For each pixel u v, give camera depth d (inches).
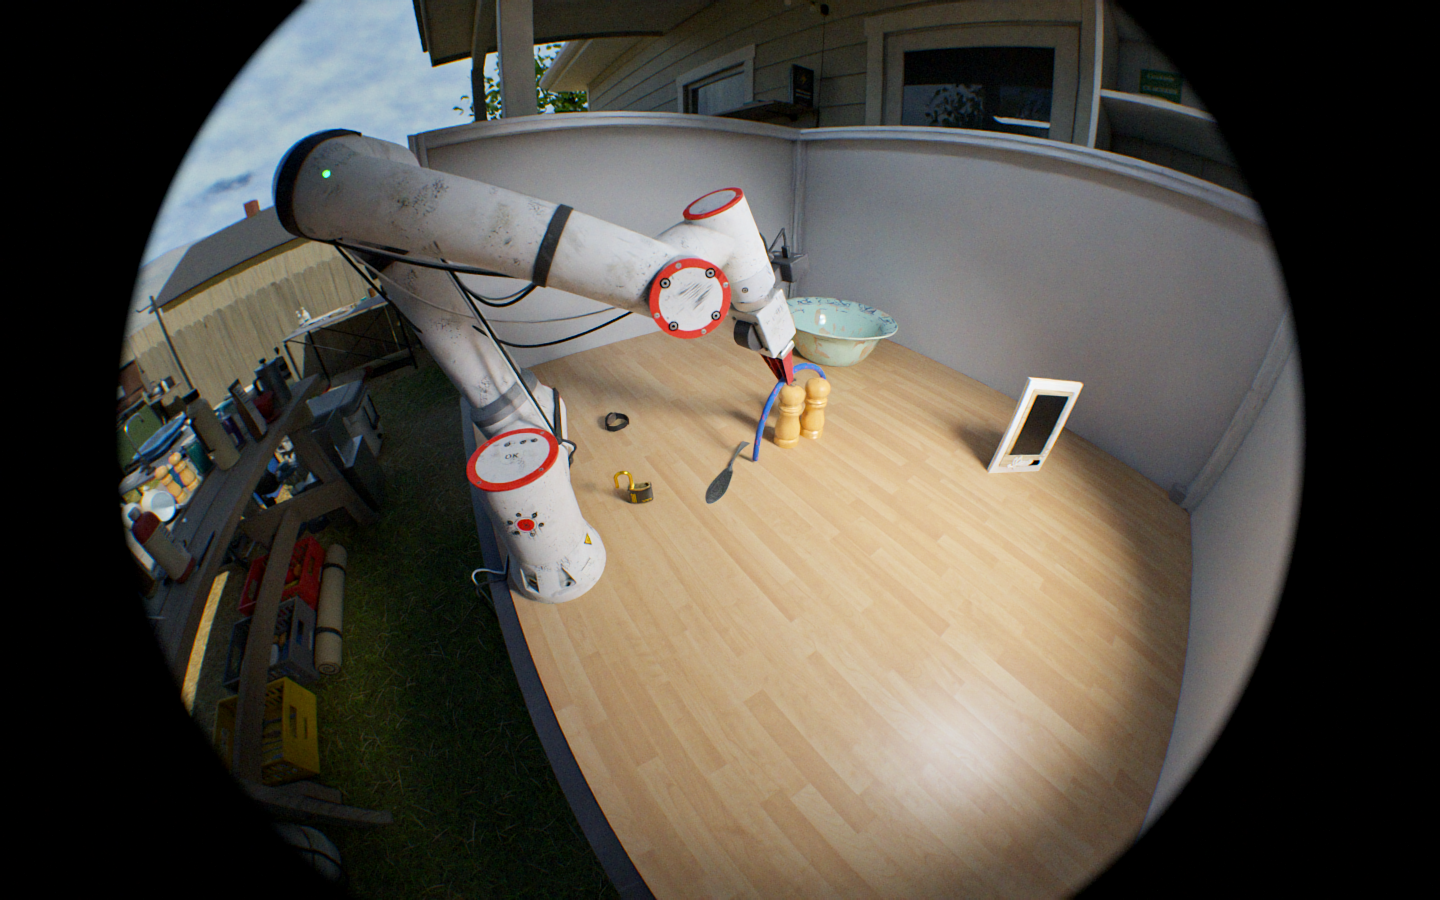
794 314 46.61
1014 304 33.17
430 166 26.51
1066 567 18.70
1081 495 23.85
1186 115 11.51
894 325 40.69
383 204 8.23
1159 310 19.99
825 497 25.74
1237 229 10.96
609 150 35.74
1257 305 11.39
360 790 21.93
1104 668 12.63
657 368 42.21
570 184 35.64
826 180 47.22
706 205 16.65
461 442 78.33
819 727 13.71
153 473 23.68
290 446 56.77
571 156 33.96
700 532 23.51
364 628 39.75
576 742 13.09
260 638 25.46
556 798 27.20
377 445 74.38
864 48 47.30
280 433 32.49
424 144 24.15
